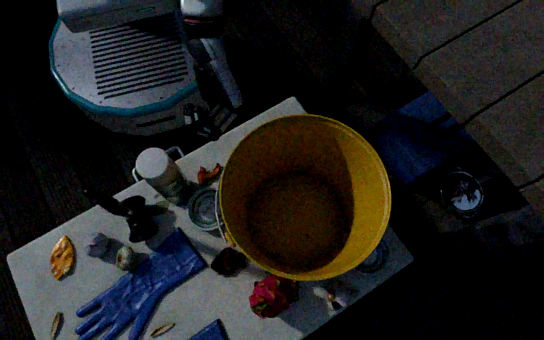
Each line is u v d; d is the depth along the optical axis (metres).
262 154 0.674
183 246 0.765
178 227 0.783
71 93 1.208
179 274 0.746
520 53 0.559
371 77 1.534
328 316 0.727
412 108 1.021
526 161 0.499
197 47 0.564
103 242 0.747
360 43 0.760
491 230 0.667
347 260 0.572
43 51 1.576
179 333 0.716
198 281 0.749
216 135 0.623
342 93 0.953
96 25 0.965
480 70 0.549
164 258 0.758
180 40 1.280
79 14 0.920
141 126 1.263
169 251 0.762
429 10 0.588
